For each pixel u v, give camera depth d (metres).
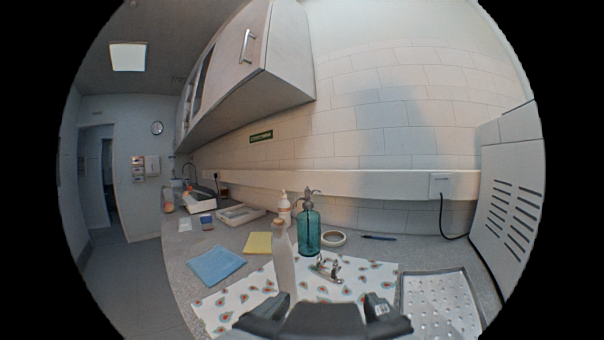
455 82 0.221
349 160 0.518
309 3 0.502
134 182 1.136
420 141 0.358
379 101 0.425
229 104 0.522
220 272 0.266
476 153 0.215
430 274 0.173
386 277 0.231
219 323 0.117
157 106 1.422
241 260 0.328
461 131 0.250
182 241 0.373
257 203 0.865
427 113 0.327
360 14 0.366
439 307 0.076
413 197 0.353
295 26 0.431
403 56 0.326
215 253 0.345
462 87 0.205
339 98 0.513
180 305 0.119
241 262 0.319
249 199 0.915
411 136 0.376
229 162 1.044
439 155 0.318
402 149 0.400
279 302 0.088
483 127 0.147
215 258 0.322
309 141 0.612
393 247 0.345
